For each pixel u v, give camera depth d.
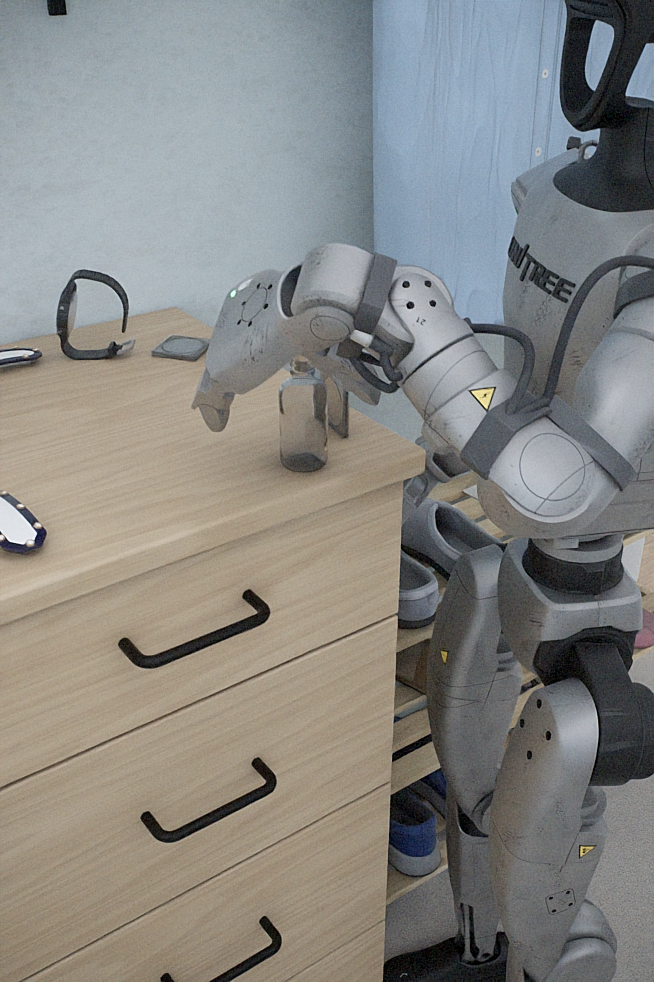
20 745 0.772
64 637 0.756
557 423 0.655
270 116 1.187
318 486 0.829
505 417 0.635
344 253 0.663
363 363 0.705
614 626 0.965
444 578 1.371
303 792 0.995
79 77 1.044
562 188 0.839
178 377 1.019
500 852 0.994
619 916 1.563
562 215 0.821
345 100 1.236
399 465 0.871
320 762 0.992
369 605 0.941
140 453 0.878
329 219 1.293
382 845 1.113
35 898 0.845
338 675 0.955
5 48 0.993
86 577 0.731
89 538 0.760
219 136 1.160
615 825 1.718
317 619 0.907
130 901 0.914
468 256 1.256
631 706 0.923
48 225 1.087
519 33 1.160
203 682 0.857
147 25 1.063
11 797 0.787
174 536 0.764
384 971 1.463
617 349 0.679
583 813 0.958
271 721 0.926
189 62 1.105
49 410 0.953
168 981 0.976
